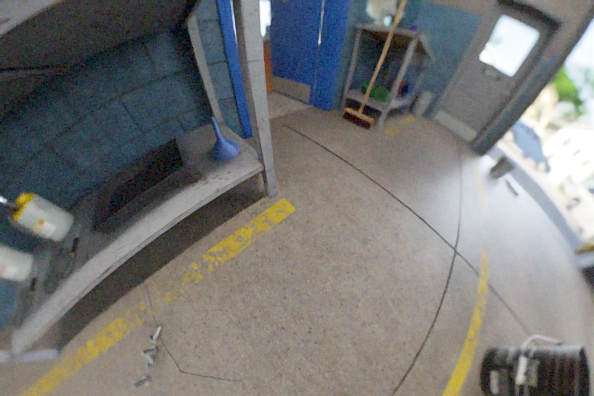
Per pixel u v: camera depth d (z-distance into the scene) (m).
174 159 0.493
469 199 0.758
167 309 0.356
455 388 0.182
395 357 0.304
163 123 0.524
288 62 1.250
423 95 1.521
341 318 0.396
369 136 1.097
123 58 0.230
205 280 0.440
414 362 0.284
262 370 0.292
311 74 1.136
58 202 0.246
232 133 0.650
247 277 0.464
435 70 1.301
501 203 0.776
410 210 0.673
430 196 0.739
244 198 0.661
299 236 0.567
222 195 0.665
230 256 0.502
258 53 0.216
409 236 0.578
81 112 0.213
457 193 0.782
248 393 0.242
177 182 0.404
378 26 0.634
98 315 0.254
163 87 0.420
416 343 0.322
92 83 0.195
